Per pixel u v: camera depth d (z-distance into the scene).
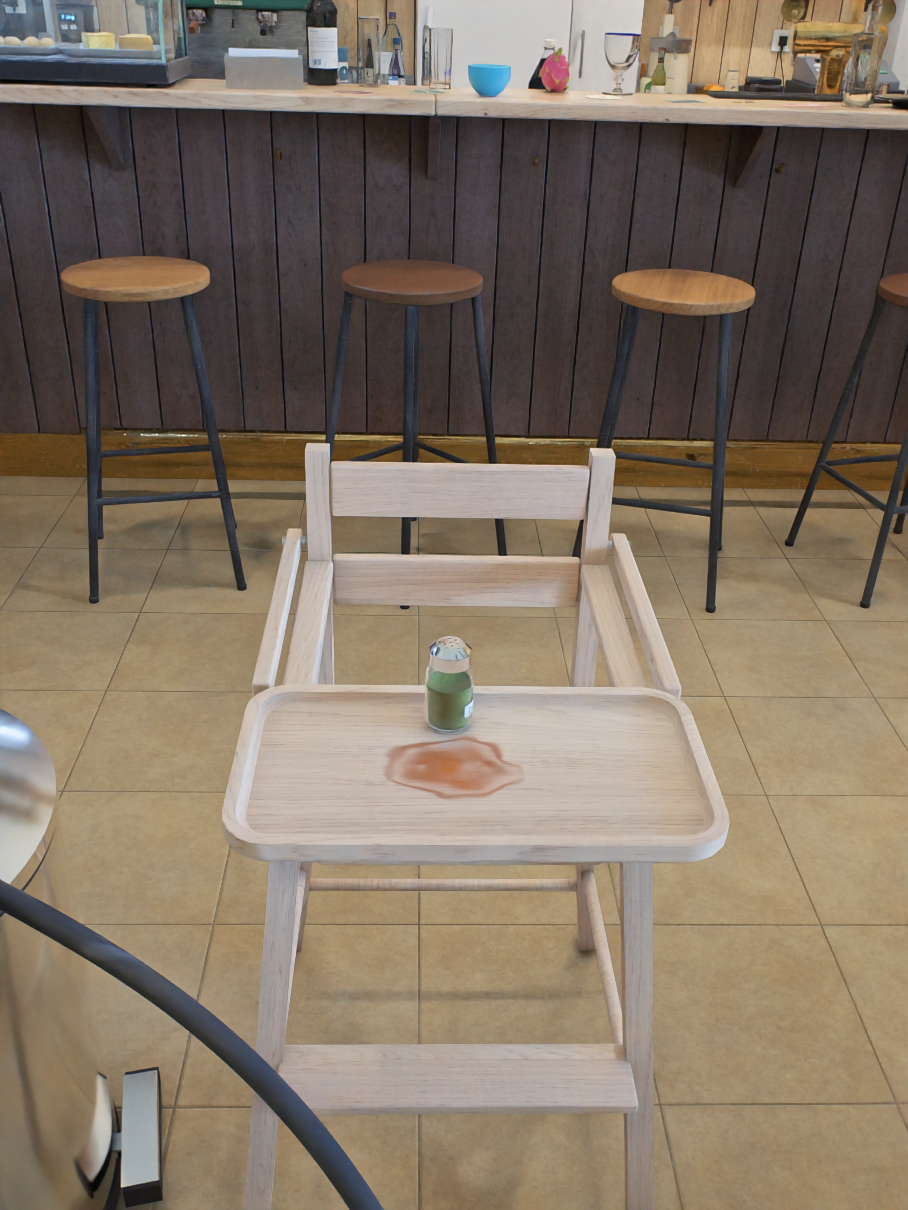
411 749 0.974
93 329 2.446
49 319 3.095
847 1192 1.432
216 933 1.783
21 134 2.856
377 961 1.743
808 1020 1.669
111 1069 1.558
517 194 2.964
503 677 2.460
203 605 2.696
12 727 1.227
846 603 2.805
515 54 4.287
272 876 1.121
